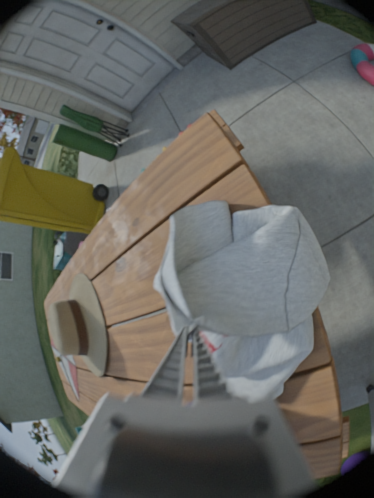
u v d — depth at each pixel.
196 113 1.340
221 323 0.160
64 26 0.697
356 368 0.517
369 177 0.600
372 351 0.487
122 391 0.387
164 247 0.332
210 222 0.239
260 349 0.180
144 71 1.563
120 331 0.399
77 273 0.600
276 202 0.914
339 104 0.669
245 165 0.252
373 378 0.430
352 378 0.512
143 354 0.342
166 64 1.550
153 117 1.717
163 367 0.104
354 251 0.644
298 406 0.154
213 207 0.238
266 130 0.968
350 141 0.655
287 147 0.886
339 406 0.121
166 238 0.331
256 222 0.215
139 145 1.789
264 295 0.184
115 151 2.066
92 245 0.528
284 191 0.890
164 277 0.200
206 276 0.211
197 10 0.707
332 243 0.718
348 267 0.656
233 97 1.131
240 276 0.196
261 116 0.991
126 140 1.997
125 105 1.896
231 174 0.264
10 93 0.943
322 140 0.758
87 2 0.516
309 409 0.143
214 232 0.239
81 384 0.593
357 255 0.633
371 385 0.415
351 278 0.639
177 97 1.525
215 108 1.225
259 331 0.158
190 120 1.372
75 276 0.603
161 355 0.311
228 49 0.973
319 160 0.773
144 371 0.337
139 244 0.378
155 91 1.788
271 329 0.159
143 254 0.367
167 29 1.071
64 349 0.408
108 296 0.442
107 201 2.059
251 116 1.035
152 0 0.713
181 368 0.098
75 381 0.640
